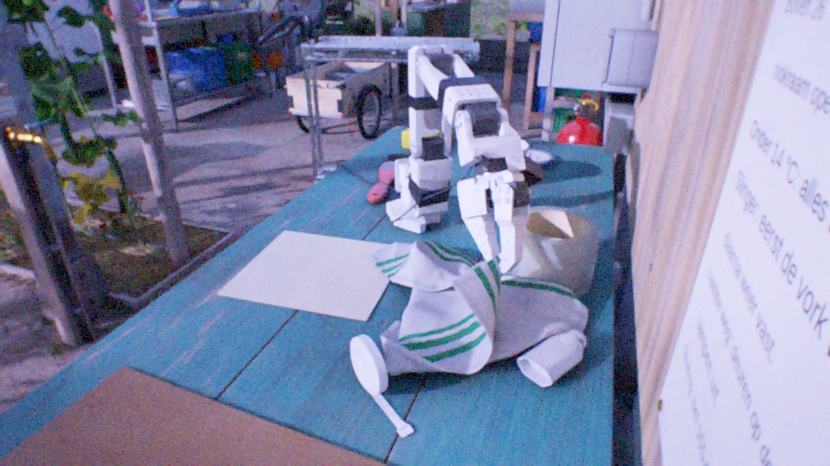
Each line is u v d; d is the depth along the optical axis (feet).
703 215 0.937
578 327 1.756
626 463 3.547
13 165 4.975
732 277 0.710
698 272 0.899
